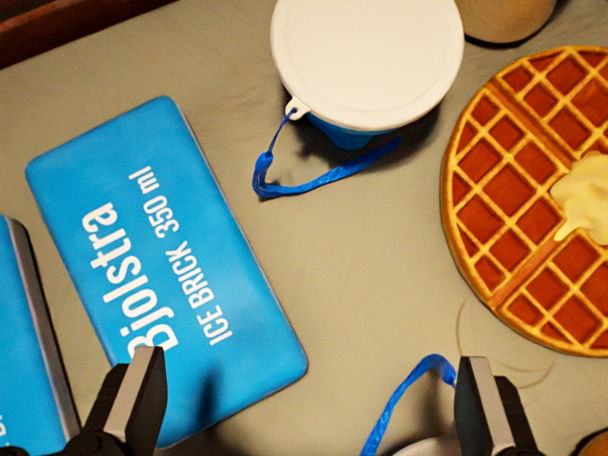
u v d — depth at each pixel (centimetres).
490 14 37.8
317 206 39.4
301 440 37.1
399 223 39.3
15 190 39.0
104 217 35.4
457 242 37.5
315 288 38.6
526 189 38.6
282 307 38.3
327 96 30.8
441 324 38.4
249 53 40.8
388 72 31.0
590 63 40.1
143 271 35.0
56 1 39.6
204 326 34.7
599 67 39.5
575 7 42.0
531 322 37.3
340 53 31.1
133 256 35.1
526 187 38.6
